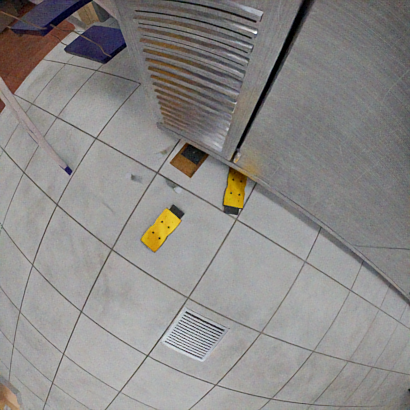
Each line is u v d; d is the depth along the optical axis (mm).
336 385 571
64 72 768
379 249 388
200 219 675
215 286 649
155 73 297
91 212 678
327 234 668
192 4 133
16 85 778
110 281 650
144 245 665
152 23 176
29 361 583
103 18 796
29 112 741
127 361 609
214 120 377
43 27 231
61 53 795
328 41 105
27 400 532
